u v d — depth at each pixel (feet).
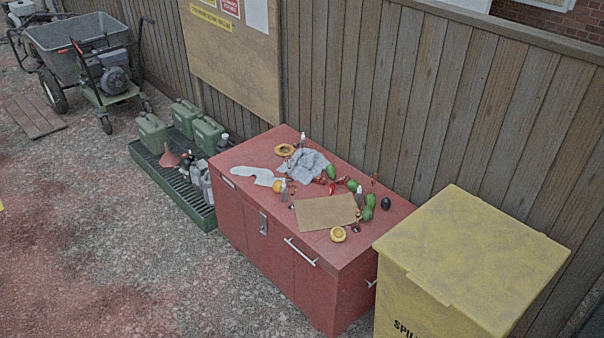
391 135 6.863
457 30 5.250
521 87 4.958
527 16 16.204
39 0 21.083
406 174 6.976
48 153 11.332
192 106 10.934
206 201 9.145
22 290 8.011
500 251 4.805
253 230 7.468
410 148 6.668
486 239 4.943
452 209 5.326
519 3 16.217
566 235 5.307
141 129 10.352
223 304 7.766
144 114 10.460
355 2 6.258
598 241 5.021
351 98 7.185
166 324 7.463
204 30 9.638
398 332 5.511
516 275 4.551
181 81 12.230
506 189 5.670
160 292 7.967
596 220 4.939
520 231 5.035
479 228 5.077
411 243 4.904
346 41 6.736
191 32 10.147
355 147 7.665
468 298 4.337
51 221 9.399
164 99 13.486
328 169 7.207
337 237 6.115
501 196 5.776
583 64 4.364
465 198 5.479
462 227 5.091
